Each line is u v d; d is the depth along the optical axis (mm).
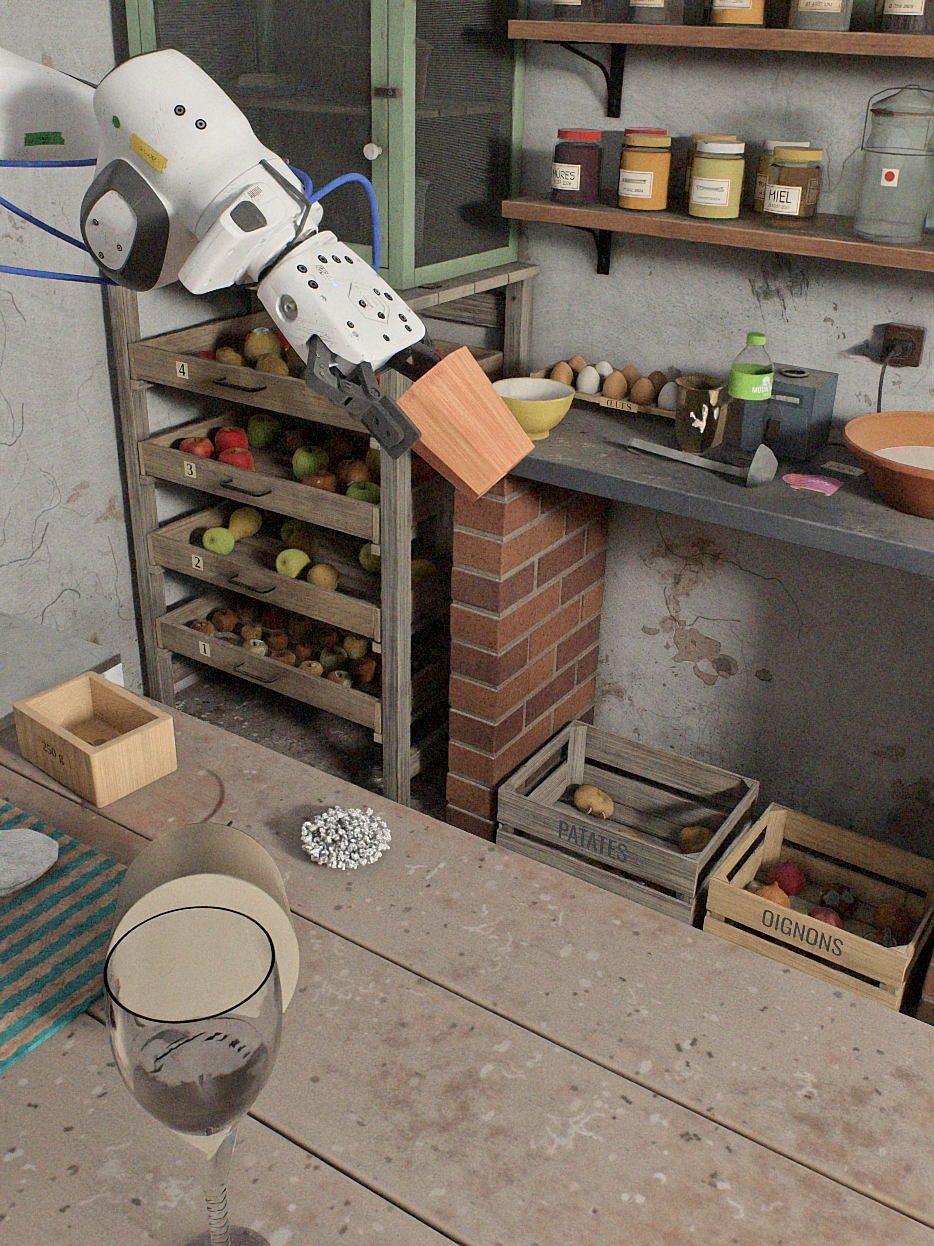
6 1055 777
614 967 872
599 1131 742
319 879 951
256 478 2295
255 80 2057
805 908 2062
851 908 2174
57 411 2361
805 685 2309
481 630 2162
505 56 2143
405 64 1885
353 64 1943
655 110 2066
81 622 2558
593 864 2268
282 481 2262
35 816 1014
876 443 1826
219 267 862
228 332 2562
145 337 2499
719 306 2132
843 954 1967
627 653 2512
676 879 2110
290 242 902
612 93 2072
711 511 1768
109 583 2596
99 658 1498
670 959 880
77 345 2359
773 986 858
